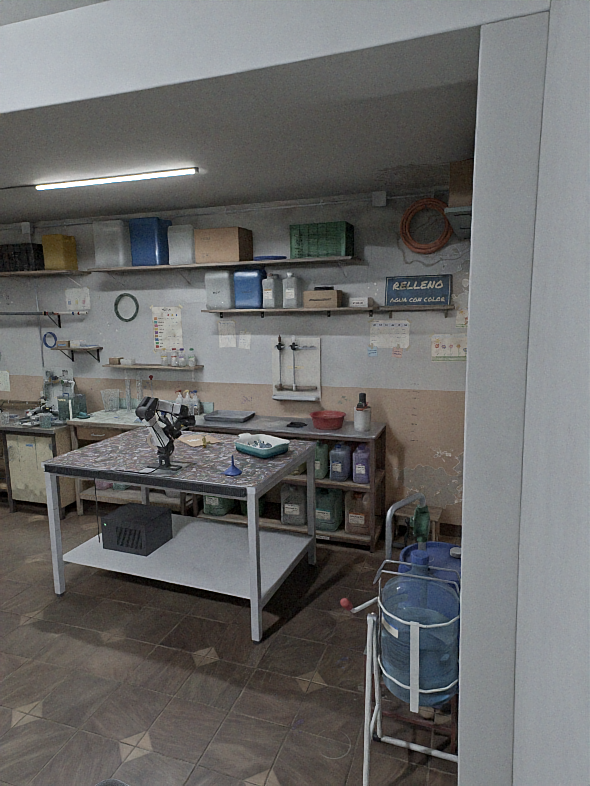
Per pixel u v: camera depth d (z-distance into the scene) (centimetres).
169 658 277.0
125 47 142.1
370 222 394.6
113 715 240.8
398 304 391.0
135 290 474.4
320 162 304.0
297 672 264.3
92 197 391.2
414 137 262.4
